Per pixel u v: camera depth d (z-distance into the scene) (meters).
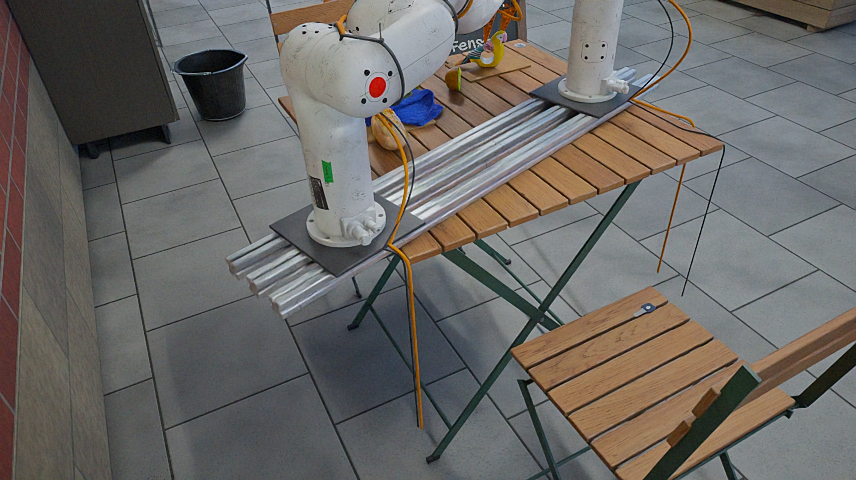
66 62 2.479
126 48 2.552
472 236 0.999
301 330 1.861
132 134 2.943
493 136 1.236
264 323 1.891
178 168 2.667
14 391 1.071
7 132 1.647
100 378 1.729
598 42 1.217
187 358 1.790
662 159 1.160
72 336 1.581
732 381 0.637
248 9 4.437
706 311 1.852
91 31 2.461
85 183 2.600
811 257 2.027
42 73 2.461
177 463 1.517
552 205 1.056
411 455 1.507
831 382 0.989
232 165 2.668
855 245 2.065
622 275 1.996
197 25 4.199
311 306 1.942
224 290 2.021
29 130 1.921
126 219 2.373
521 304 1.301
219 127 2.962
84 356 1.633
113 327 1.905
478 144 1.212
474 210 1.053
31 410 1.113
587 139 1.232
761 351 1.720
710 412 0.682
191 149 2.798
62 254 1.787
